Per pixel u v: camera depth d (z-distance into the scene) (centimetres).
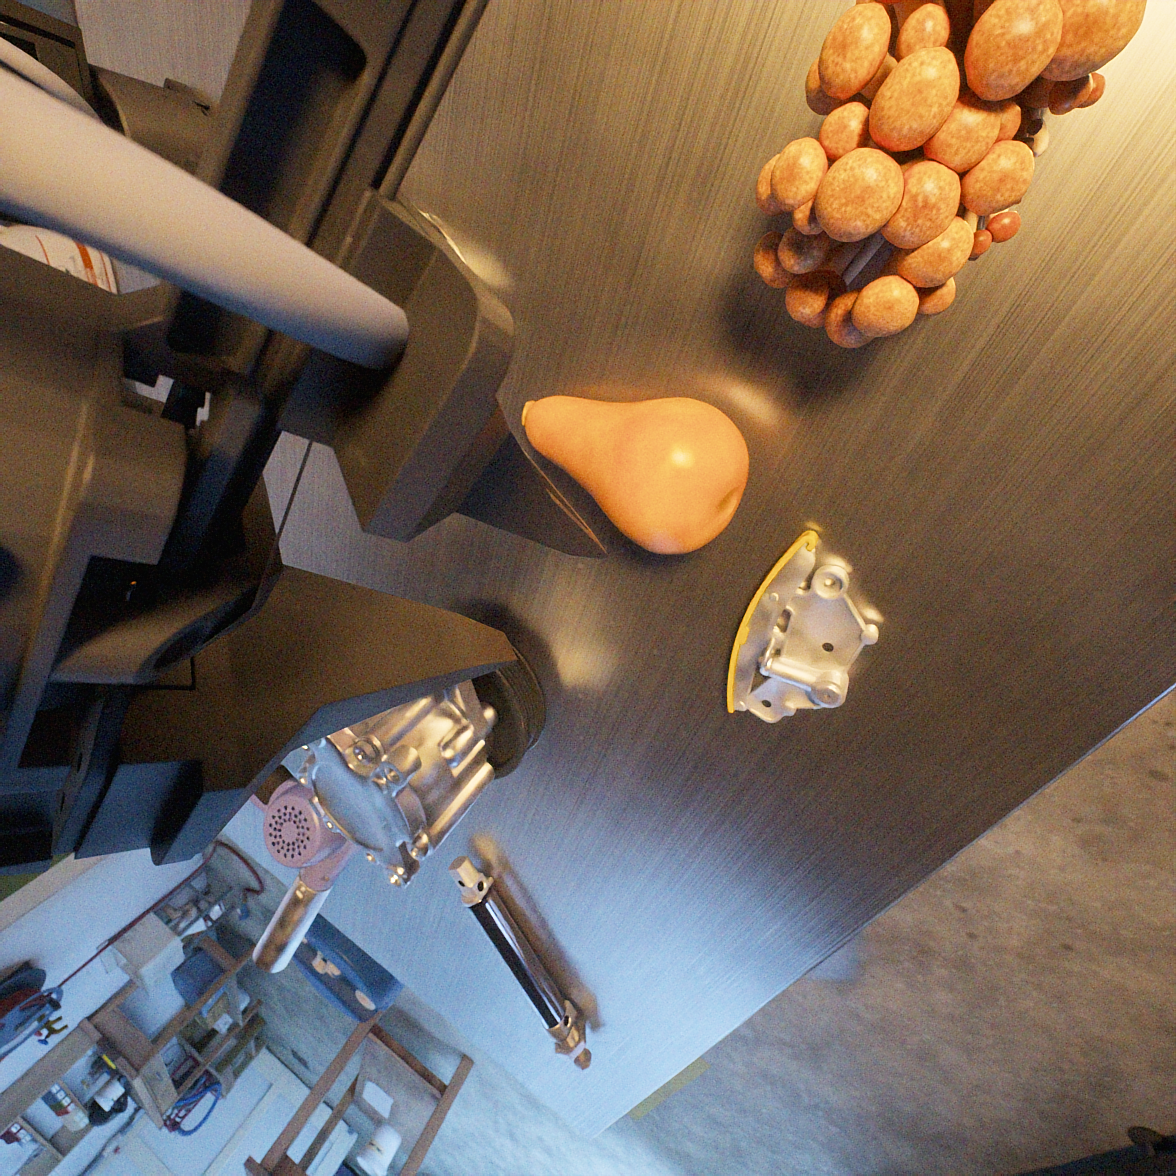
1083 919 114.8
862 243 19.3
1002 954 126.8
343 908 70.6
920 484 22.9
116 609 6.3
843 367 22.5
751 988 40.7
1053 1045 130.4
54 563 5.3
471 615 38.3
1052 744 24.7
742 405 24.9
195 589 7.2
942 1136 159.5
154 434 5.3
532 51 23.0
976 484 22.1
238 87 5.2
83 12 32.6
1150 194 17.1
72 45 25.1
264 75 5.5
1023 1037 133.3
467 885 49.2
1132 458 19.7
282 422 6.8
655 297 24.7
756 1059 185.0
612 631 33.3
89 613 6.1
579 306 26.4
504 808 45.7
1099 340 18.9
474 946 58.2
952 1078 148.9
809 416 23.8
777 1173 207.5
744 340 23.8
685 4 20.2
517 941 50.5
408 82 5.7
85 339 5.8
